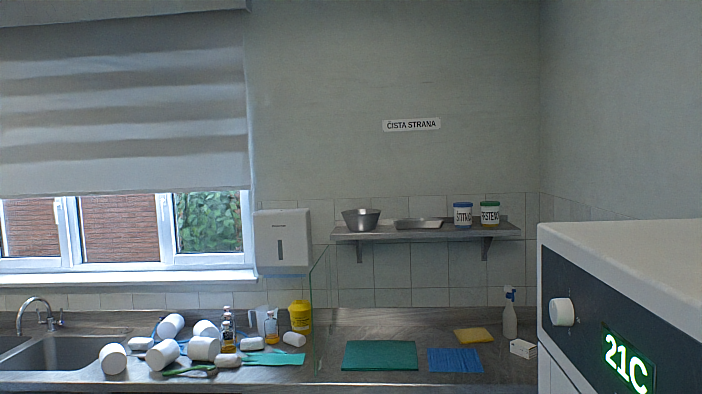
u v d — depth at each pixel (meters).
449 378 1.881
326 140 2.419
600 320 0.526
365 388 1.867
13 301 2.694
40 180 2.580
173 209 2.741
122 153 2.516
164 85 2.456
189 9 2.317
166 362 2.059
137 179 2.524
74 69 2.497
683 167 1.183
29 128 2.556
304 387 1.892
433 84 2.336
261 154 2.461
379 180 2.414
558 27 2.015
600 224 0.711
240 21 2.384
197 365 2.102
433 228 2.229
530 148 2.322
